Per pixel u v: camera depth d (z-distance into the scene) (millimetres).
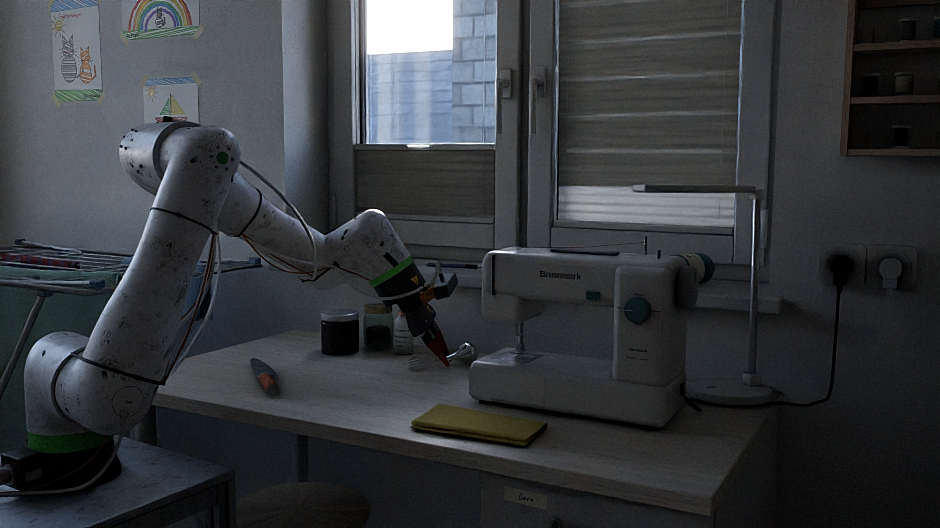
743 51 1792
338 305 2172
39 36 2608
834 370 1598
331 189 2362
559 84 2013
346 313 1938
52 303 2002
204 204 1386
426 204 2209
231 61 2257
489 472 1297
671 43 1877
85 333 1952
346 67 2270
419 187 2213
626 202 1976
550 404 1485
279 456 2321
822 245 1604
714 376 1737
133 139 1508
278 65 2184
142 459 1595
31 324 1918
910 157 1530
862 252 1573
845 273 1568
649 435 1389
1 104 2728
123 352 1313
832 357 1599
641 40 1908
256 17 2202
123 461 1584
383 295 1776
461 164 2149
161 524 1424
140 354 1323
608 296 1430
